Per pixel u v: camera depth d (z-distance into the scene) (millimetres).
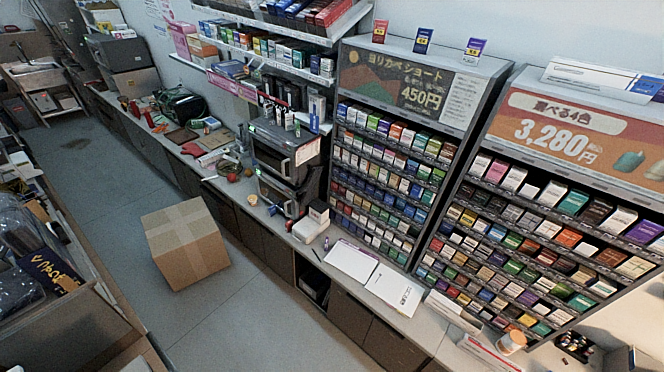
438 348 1377
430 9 1178
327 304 2169
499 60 1070
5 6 3606
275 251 2176
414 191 1353
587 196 918
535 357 1370
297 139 1548
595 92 825
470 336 1327
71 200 3071
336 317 2020
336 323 2079
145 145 3198
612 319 1315
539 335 1284
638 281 917
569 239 996
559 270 1096
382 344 1741
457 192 1201
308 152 1611
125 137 3844
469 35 1132
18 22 3750
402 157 1300
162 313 2186
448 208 1325
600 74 799
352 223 1824
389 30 1334
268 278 2470
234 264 2561
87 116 4538
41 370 1529
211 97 2855
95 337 1702
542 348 1404
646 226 836
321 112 1536
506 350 1338
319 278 2329
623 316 1276
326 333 2138
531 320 1275
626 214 853
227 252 2658
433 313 1514
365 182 1552
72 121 4388
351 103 1410
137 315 2164
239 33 1609
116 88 3522
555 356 1378
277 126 1650
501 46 1082
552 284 1122
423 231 1439
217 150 2615
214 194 2463
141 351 1976
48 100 4101
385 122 1267
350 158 1542
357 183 1598
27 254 1258
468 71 941
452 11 1130
